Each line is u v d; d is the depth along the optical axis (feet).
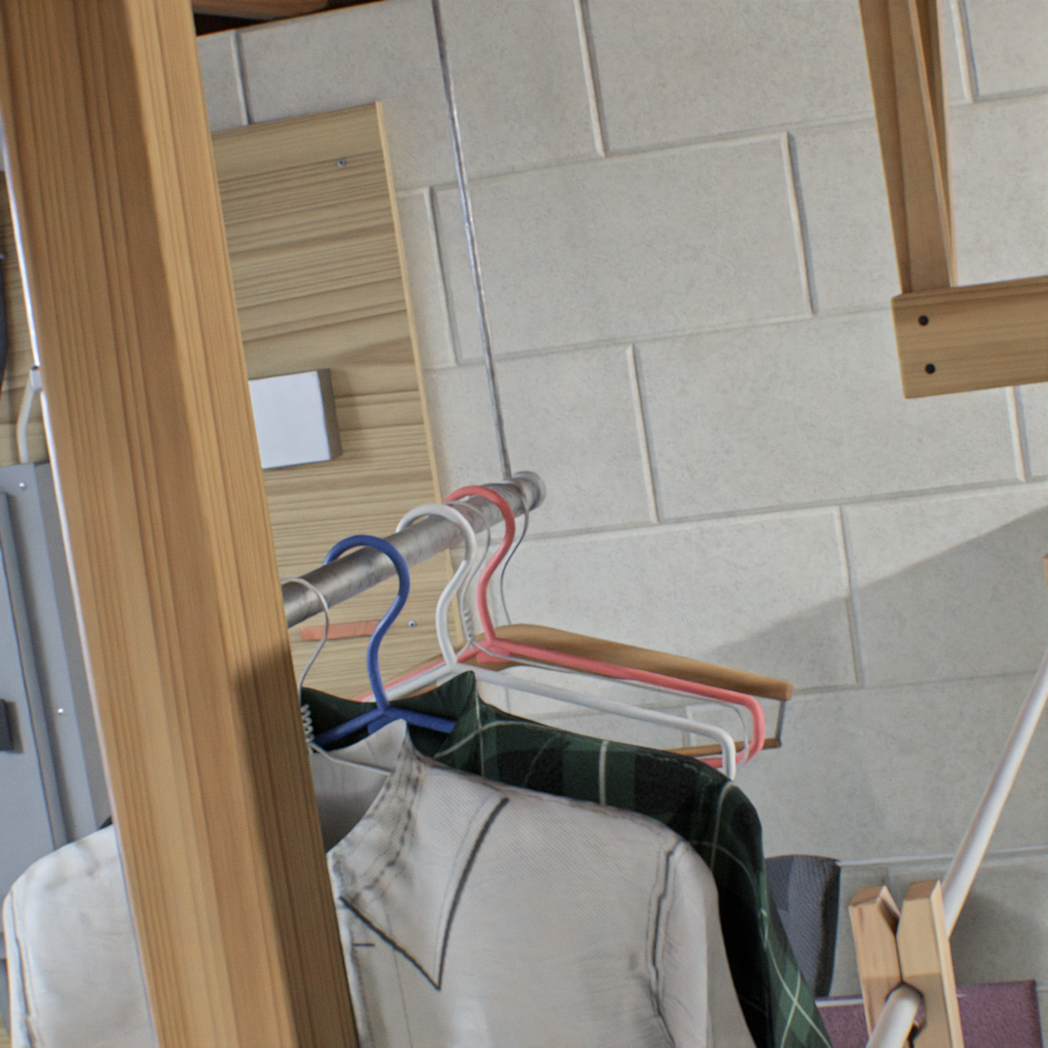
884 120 5.972
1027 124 8.370
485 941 5.020
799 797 8.933
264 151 9.087
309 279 9.107
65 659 9.239
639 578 8.984
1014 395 8.529
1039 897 8.737
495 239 8.955
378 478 9.141
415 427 9.073
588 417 8.951
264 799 4.583
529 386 8.997
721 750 6.474
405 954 5.107
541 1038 5.017
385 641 9.224
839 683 8.833
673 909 5.032
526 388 9.001
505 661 6.400
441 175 8.977
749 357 8.757
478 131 8.915
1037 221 8.408
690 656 8.972
